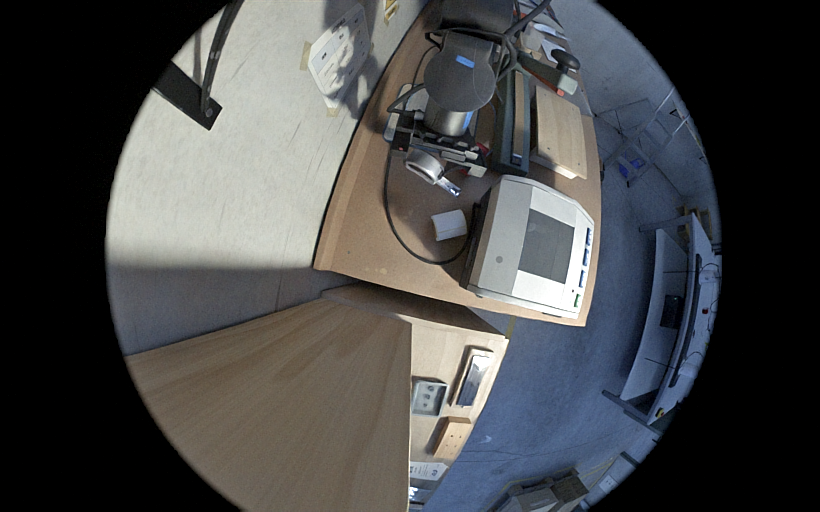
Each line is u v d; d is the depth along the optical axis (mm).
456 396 464
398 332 401
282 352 195
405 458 103
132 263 61
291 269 354
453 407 461
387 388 196
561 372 1308
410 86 510
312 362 201
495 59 527
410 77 517
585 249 340
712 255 613
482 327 545
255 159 198
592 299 1345
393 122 501
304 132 275
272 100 181
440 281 480
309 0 118
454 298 478
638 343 1310
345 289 613
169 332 103
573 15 559
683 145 792
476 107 151
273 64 149
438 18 133
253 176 204
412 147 500
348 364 225
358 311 475
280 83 178
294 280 373
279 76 170
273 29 112
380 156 498
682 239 1387
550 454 1239
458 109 157
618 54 626
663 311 1083
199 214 138
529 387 1303
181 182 105
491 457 1254
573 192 496
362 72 365
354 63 315
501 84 490
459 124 229
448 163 347
